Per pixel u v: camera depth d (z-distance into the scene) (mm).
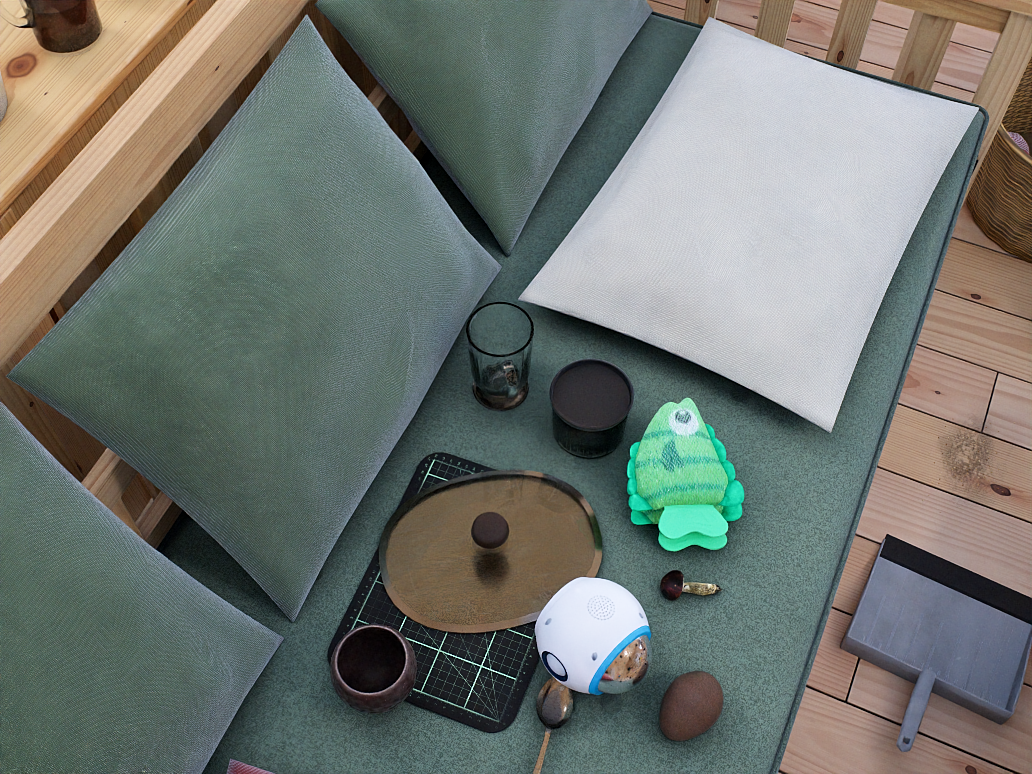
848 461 1450
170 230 1214
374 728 1270
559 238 1649
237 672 1246
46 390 1133
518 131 1581
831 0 2609
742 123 1588
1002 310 2136
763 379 1453
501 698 1285
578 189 1700
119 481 1265
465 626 1324
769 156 1564
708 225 1518
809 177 1559
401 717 1276
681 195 1546
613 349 1544
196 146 1497
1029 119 2305
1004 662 1767
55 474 1119
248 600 1352
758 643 1321
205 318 1198
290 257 1262
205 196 1243
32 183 1234
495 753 1255
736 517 1384
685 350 1482
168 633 1160
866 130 1617
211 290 1205
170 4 1354
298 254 1269
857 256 1509
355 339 1318
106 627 1106
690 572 1369
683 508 1354
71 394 1143
